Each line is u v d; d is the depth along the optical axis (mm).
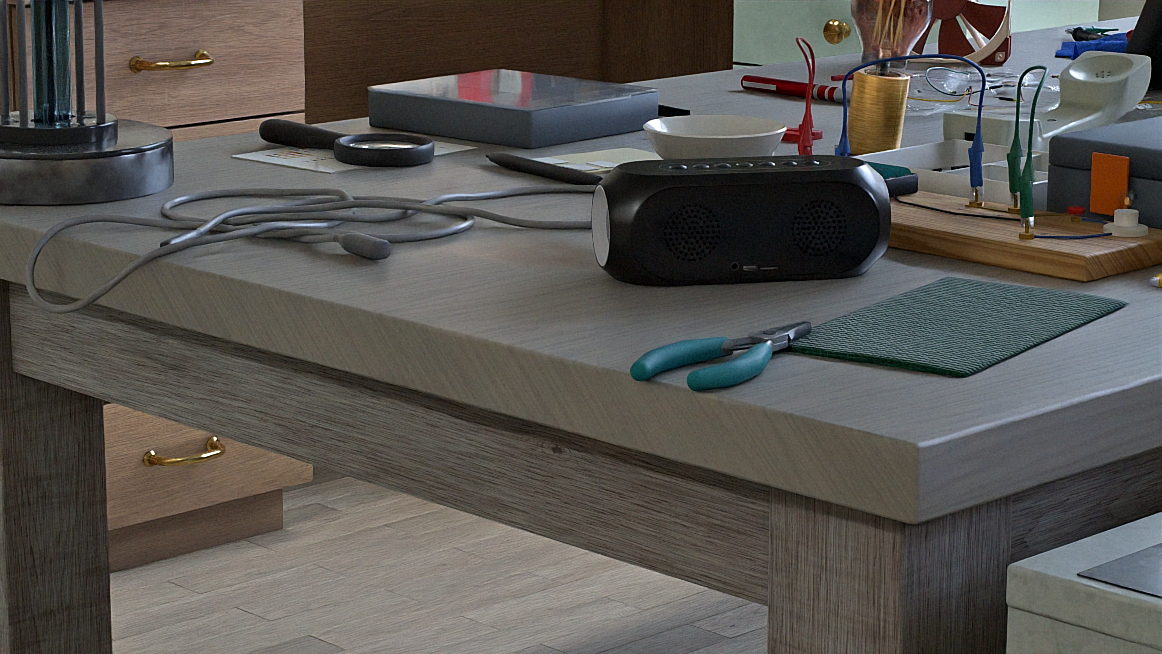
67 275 1683
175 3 3316
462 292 1525
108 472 3360
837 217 1551
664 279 1535
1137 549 1230
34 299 1649
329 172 1908
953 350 1376
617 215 1528
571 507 1454
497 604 3341
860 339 1399
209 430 1682
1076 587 1183
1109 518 1413
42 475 1867
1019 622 1212
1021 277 1568
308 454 1613
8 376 1835
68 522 1889
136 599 3355
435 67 4402
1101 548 1231
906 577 1280
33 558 1873
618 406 1347
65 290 1688
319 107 4249
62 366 1790
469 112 2047
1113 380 1329
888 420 1254
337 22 4246
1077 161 1689
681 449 1320
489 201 1804
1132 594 1167
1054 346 1399
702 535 1386
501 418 1484
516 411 1402
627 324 1447
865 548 1291
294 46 3454
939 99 2274
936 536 1291
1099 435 1311
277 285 1542
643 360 1321
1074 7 3744
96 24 1819
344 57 4267
